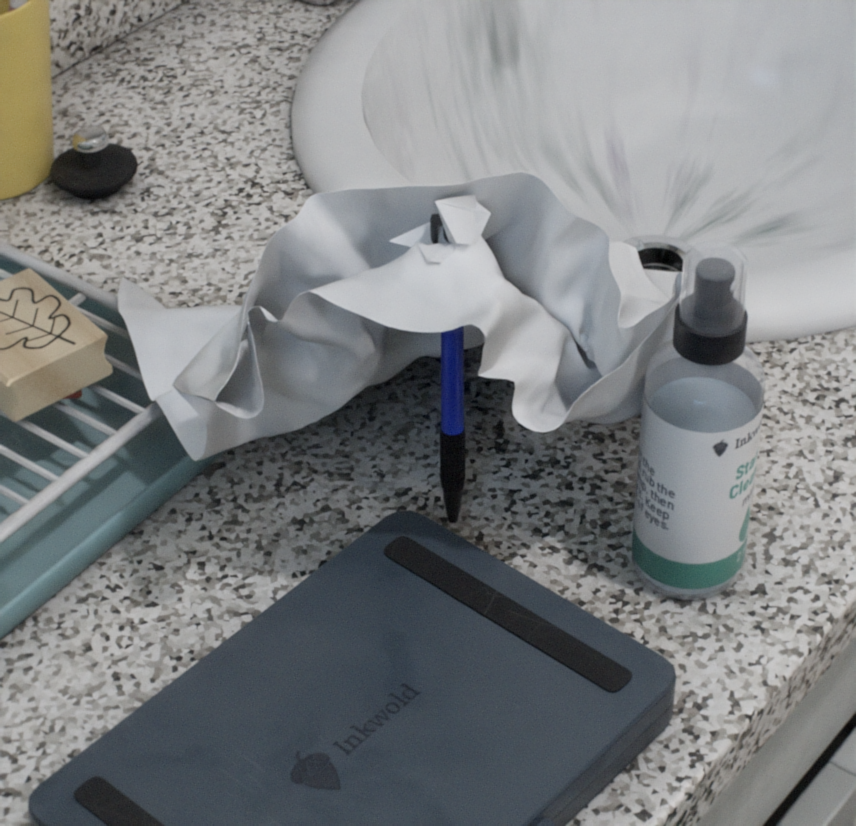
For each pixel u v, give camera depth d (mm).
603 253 704
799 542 769
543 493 792
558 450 811
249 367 702
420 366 852
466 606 713
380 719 673
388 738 667
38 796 647
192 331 796
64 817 640
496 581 722
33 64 913
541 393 707
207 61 1045
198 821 640
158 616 742
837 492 791
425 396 837
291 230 679
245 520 781
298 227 680
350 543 739
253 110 1008
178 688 684
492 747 663
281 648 698
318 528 777
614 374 695
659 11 1203
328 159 949
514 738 666
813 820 836
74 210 942
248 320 667
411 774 655
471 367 851
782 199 1179
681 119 1220
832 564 760
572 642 698
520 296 694
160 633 735
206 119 1002
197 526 778
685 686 714
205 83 1028
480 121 1143
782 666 721
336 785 651
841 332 868
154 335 792
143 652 728
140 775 654
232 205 943
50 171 949
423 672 689
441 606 713
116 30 1057
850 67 1198
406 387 841
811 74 1211
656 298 859
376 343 703
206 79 1031
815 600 746
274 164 970
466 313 674
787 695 727
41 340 769
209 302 886
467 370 849
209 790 650
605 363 712
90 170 946
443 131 1116
